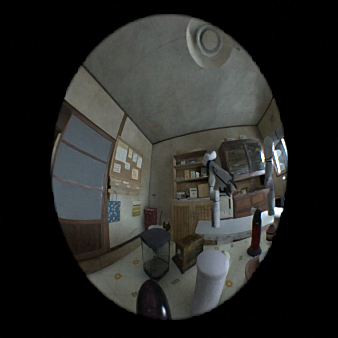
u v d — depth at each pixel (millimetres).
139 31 283
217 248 234
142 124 1751
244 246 159
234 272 89
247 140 1058
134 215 1379
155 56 604
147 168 2136
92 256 419
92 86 555
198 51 320
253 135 1224
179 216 1245
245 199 829
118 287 72
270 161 249
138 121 1651
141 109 1374
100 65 441
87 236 472
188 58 618
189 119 1632
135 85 930
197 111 1415
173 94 1136
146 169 2084
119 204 1072
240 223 454
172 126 1857
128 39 329
